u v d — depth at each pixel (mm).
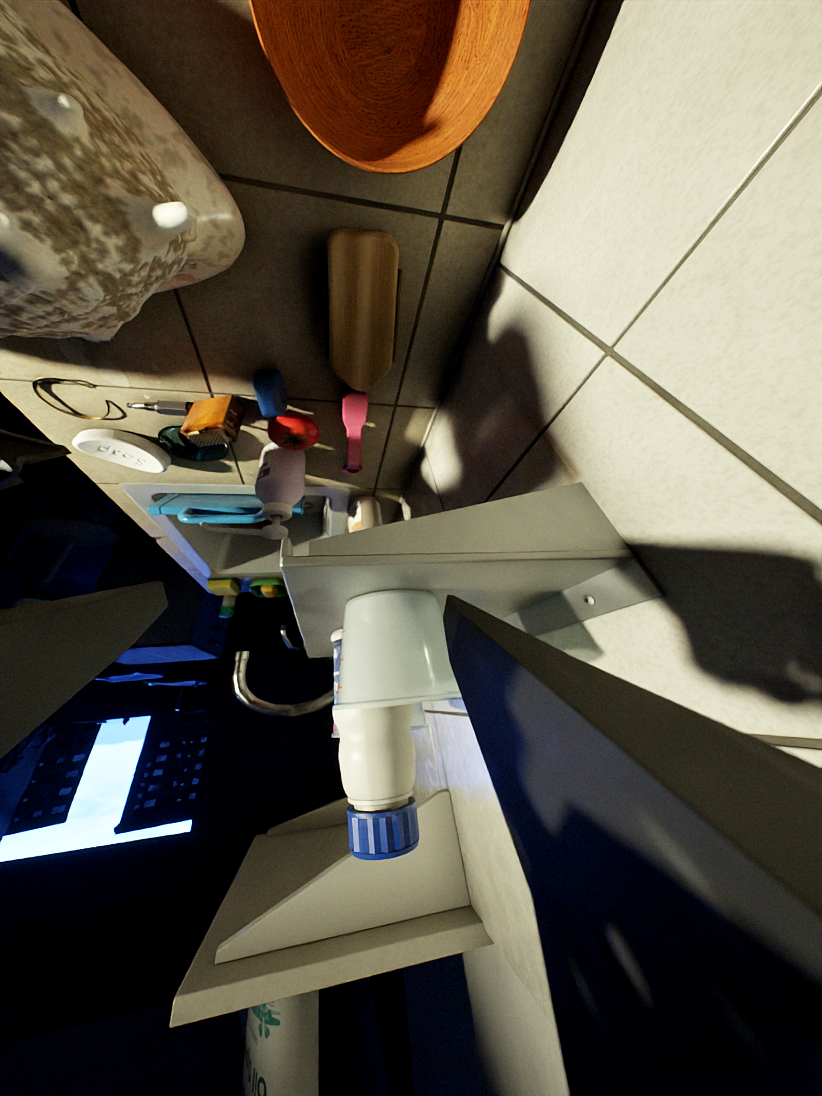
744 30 115
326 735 3215
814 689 98
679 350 136
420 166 195
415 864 336
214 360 339
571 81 197
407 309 311
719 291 122
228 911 352
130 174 169
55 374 337
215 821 2721
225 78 189
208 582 876
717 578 123
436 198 243
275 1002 284
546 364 217
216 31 176
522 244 244
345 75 186
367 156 198
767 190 109
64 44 158
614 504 166
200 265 244
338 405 405
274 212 242
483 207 250
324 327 292
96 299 190
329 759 3096
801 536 101
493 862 281
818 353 98
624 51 162
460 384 354
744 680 115
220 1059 1533
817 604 98
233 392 376
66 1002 1673
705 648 126
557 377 207
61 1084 1443
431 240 265
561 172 204
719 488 122
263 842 524
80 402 369
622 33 163
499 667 56
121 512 1866
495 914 278
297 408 404
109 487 507
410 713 205
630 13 159
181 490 528
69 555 2276
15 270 147
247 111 200
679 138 137
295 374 362
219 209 216
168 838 3498
